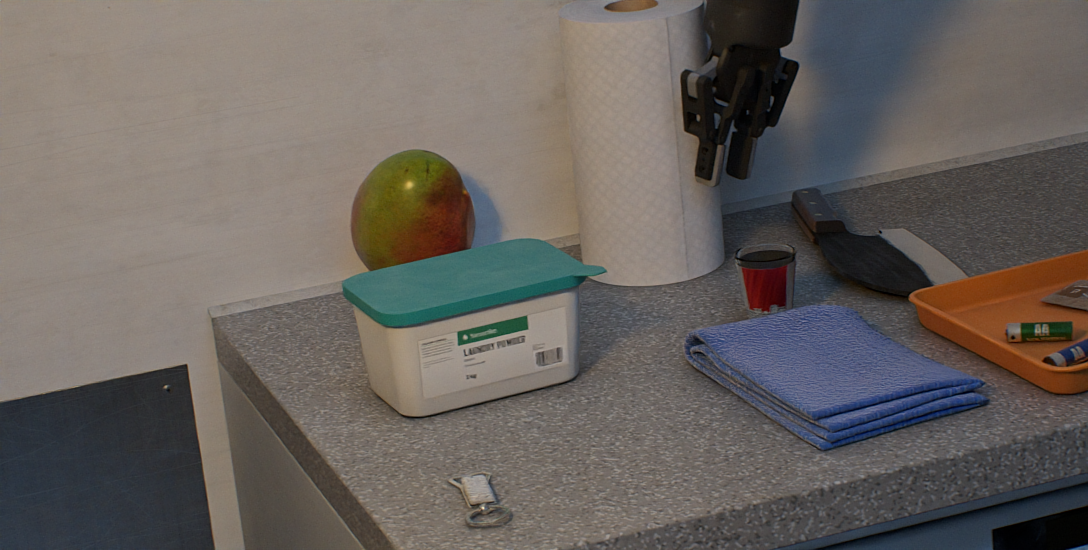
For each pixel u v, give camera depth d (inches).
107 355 87.95
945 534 74.76
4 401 87.06
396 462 74.28
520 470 72.83
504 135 90.73
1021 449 71.71
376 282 78.76
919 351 78.75
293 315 87.73
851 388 73.94
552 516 69.56
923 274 84.62
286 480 81.36
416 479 72.93
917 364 75.44
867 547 74.00
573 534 68.31
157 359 88.60
